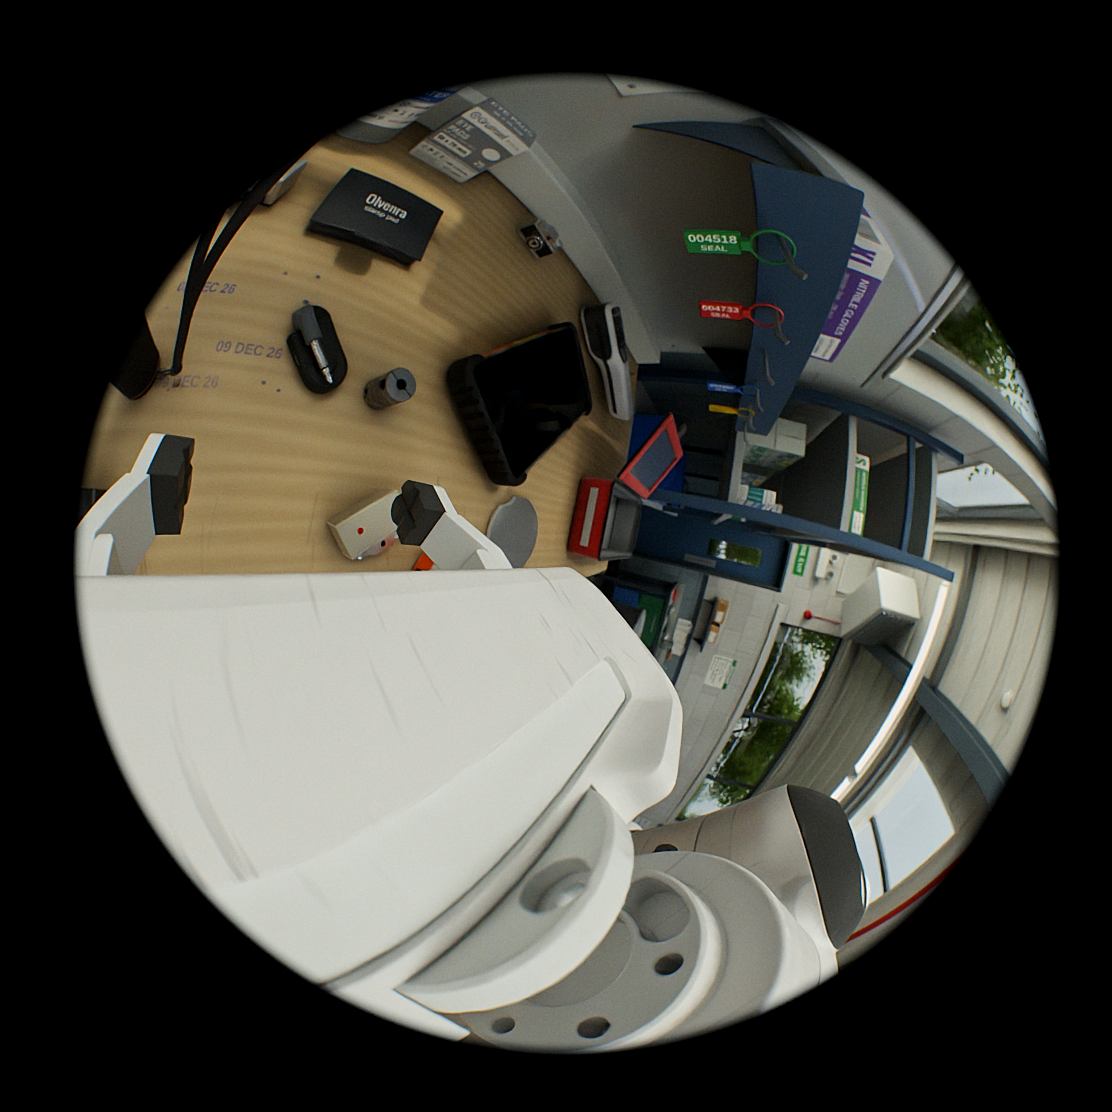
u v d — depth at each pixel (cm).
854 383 36.9
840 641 234.4
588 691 7.5
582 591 11.0
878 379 32.4
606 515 47.3
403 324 15.9
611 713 7.5
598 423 51.5
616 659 9.4
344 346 12.8
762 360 25.6
